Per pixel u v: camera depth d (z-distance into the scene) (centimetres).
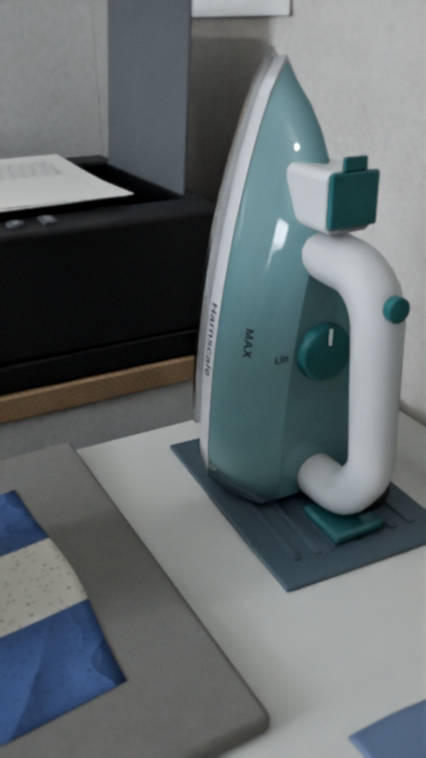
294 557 47.1
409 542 48.5
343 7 65.5
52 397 70.8
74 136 101.7
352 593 44.8
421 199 61.8
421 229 62.5
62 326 69.0
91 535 48.3
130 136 88.0
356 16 64.2
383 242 67.3
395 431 44.0
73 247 66.5
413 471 56.9
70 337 69.8
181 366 76.2
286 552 47.7
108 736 34.7
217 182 93.6
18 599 42.9
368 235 69.0
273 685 38.7
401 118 61.9
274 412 48.7
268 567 46.6
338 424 51.4
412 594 44.7
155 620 41.3
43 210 70.7
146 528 50.8
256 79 46.2
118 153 92.2
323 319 47.1
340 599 44.4
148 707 36.1
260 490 51.2
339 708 37.3
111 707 36.1
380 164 65.4
